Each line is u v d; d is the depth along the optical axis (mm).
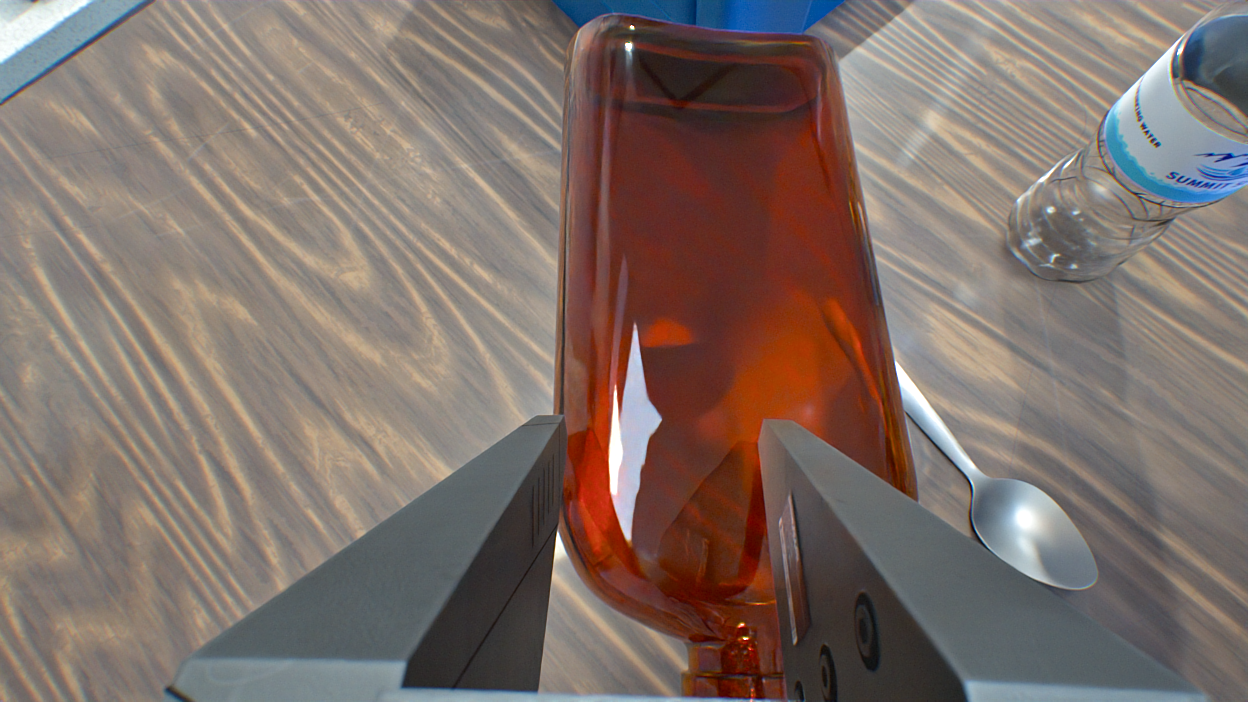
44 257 408
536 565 115
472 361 376
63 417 376
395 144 423
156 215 414
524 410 365
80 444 370
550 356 374
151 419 373
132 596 344
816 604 98
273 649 56
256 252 403
